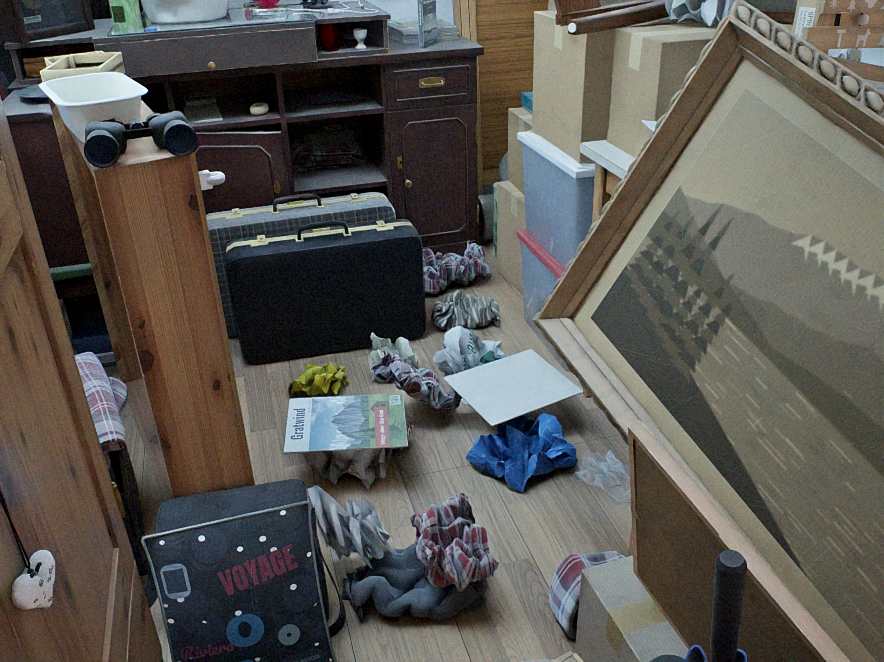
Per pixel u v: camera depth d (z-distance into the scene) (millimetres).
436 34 2760
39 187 2092
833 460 1057
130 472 1797
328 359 2441
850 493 1039
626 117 1805
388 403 1970
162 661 1399
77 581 949
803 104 1087
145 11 2505
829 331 1061
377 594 1539
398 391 2274
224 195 2657
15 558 741
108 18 2718
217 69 2462
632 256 1323
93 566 1038
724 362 1187
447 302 2559
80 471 1054
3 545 715
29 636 742
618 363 1347
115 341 2257
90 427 1144
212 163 2607
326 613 1531
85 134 1245
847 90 1013
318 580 1427
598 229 1336
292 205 2516
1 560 704
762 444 1139
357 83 3097
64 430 1007
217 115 2689
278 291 2318
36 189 2093
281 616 1396
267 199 2648
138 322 1351
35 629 762
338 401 1975
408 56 2641
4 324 832
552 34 2076
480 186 3303
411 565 1631
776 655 926
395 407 1956
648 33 1716
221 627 1369
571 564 1503
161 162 1260
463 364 2221
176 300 1368
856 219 1032
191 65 2436
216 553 1361
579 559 1504
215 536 1363
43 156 2059
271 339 2384
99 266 2149
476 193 2953
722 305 1190
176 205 1300
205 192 2659
